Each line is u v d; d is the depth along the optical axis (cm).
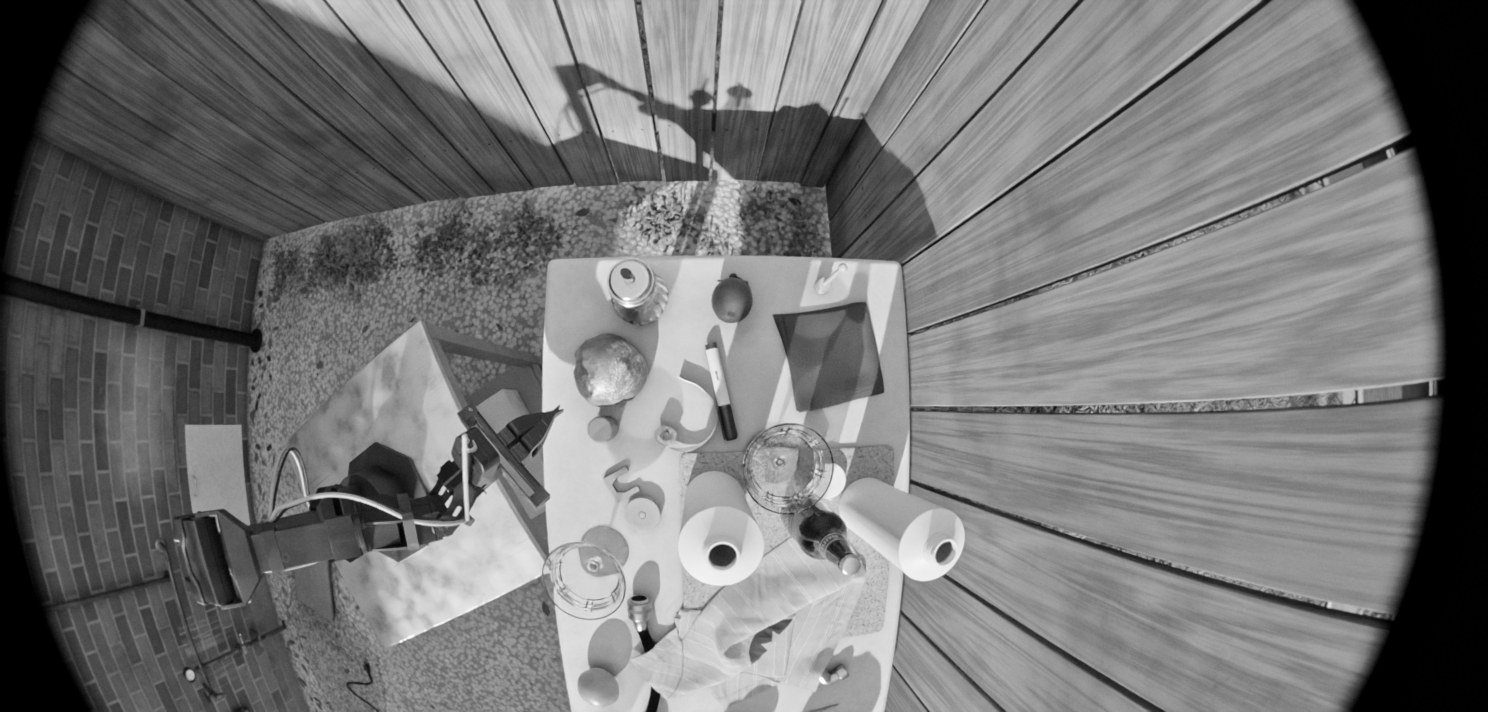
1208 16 12.5
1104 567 31.4
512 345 136.0
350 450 63.1
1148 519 26.9
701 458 62.2
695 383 63.6
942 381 72.1
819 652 59.5
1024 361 49.6
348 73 62.1
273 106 59.9
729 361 64.2
